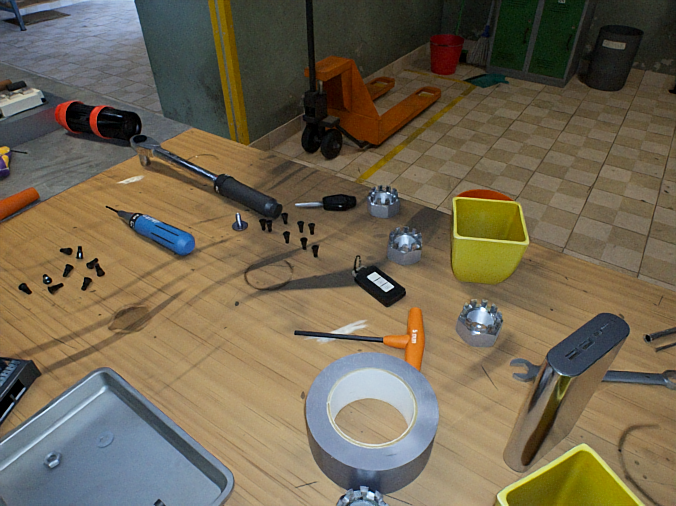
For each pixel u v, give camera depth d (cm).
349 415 47.3
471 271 59.0
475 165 265.9
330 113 282.4
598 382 39.3
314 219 73.2
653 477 42.2
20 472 42.7
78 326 56.6
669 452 43.9
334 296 60.3
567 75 349.6
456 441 45.1
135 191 79.9
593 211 230.5
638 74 360.3
